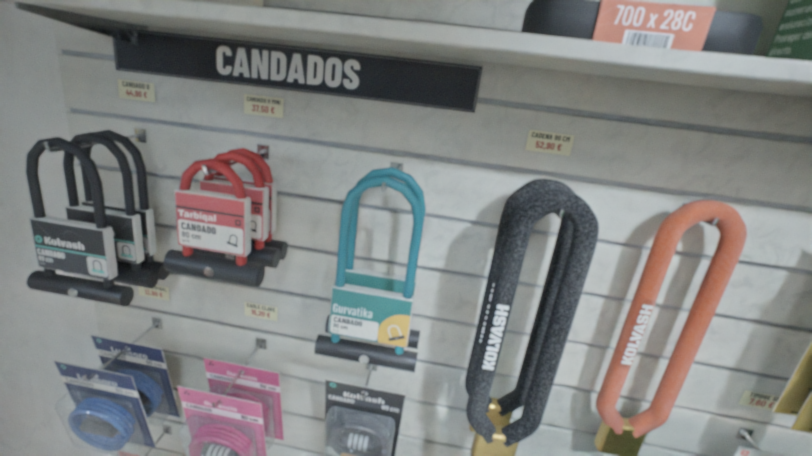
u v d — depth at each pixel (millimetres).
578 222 555
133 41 699
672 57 399
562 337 611
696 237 680
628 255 706
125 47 715
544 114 654
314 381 901
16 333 1006
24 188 867
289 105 710
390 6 637
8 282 957
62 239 647
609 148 656
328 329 742
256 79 699
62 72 752
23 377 1053
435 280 775
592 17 452
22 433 1124
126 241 707
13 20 752
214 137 749
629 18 442
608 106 637
